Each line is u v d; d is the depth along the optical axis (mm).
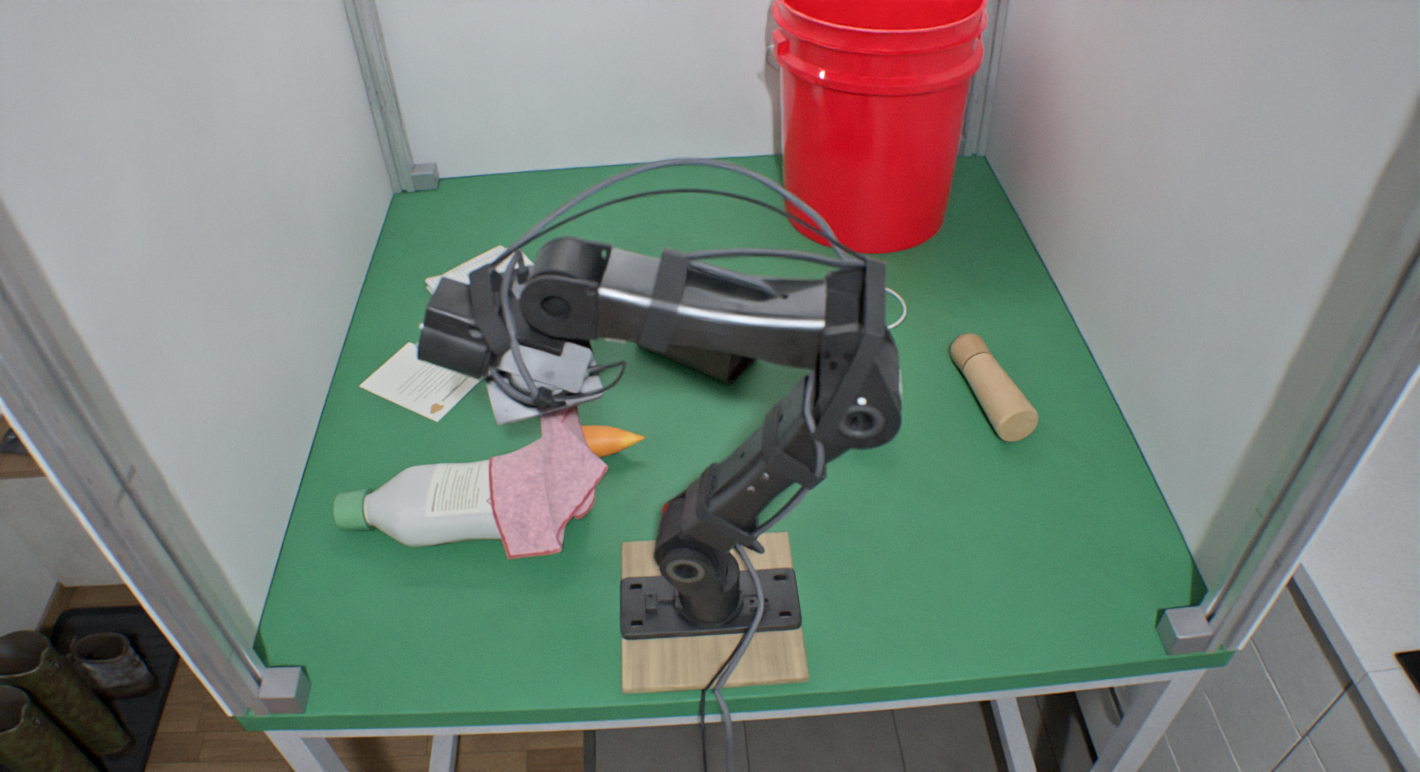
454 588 1080
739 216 1592
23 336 625
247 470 1057
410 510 1085
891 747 1845
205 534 947
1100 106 1209
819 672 979
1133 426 1188
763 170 1695
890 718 1891
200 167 979
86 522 746
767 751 1857
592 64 1601
